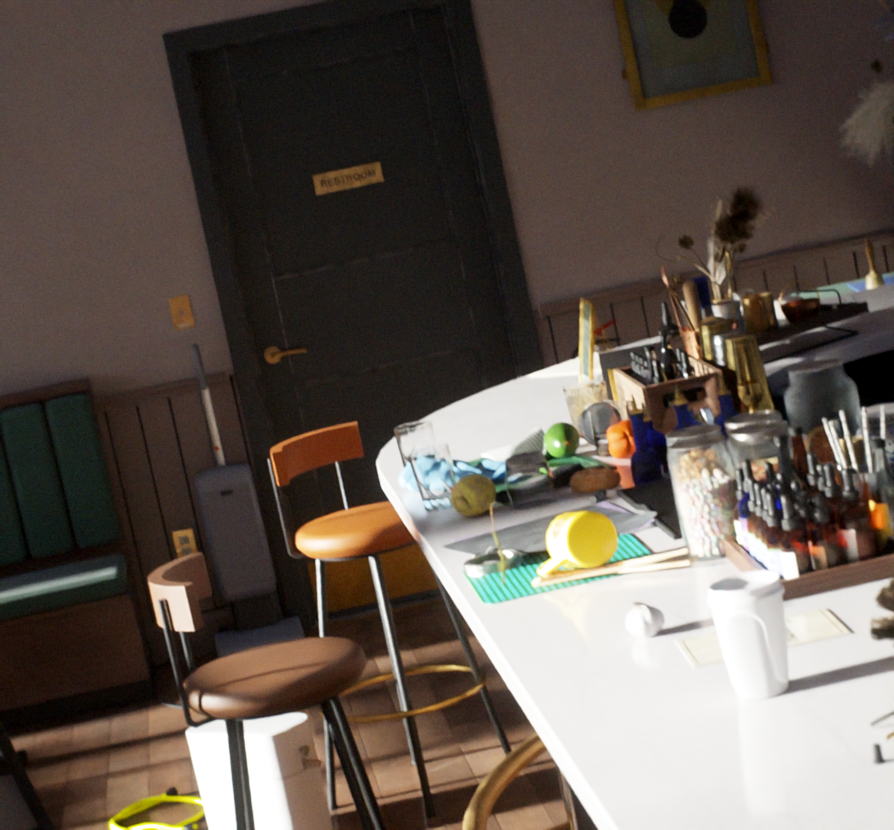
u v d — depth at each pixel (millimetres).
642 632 3113
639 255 8379
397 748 6700
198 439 8269
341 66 8252
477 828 5156
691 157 8357
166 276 8181
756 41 8304
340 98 8266
